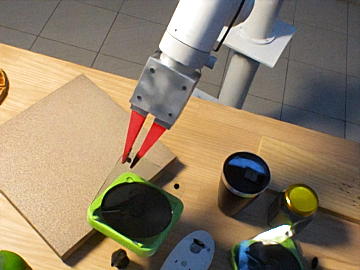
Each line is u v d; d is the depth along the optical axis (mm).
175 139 975
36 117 917
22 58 1049
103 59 2225
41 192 825
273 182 923
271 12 1304
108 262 804
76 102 952
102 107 953
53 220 797
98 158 881
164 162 896
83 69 1054
